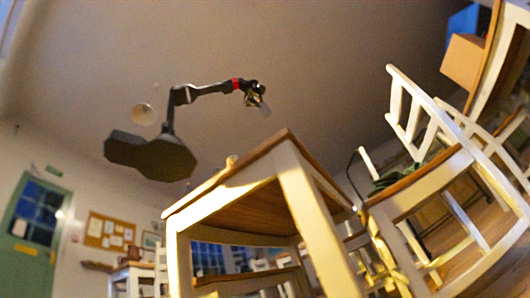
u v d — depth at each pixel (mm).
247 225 1015
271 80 2673
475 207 1792
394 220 691
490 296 252
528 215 232
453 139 450
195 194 649
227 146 3360
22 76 1018
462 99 4520
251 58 2327
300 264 1342
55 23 973
